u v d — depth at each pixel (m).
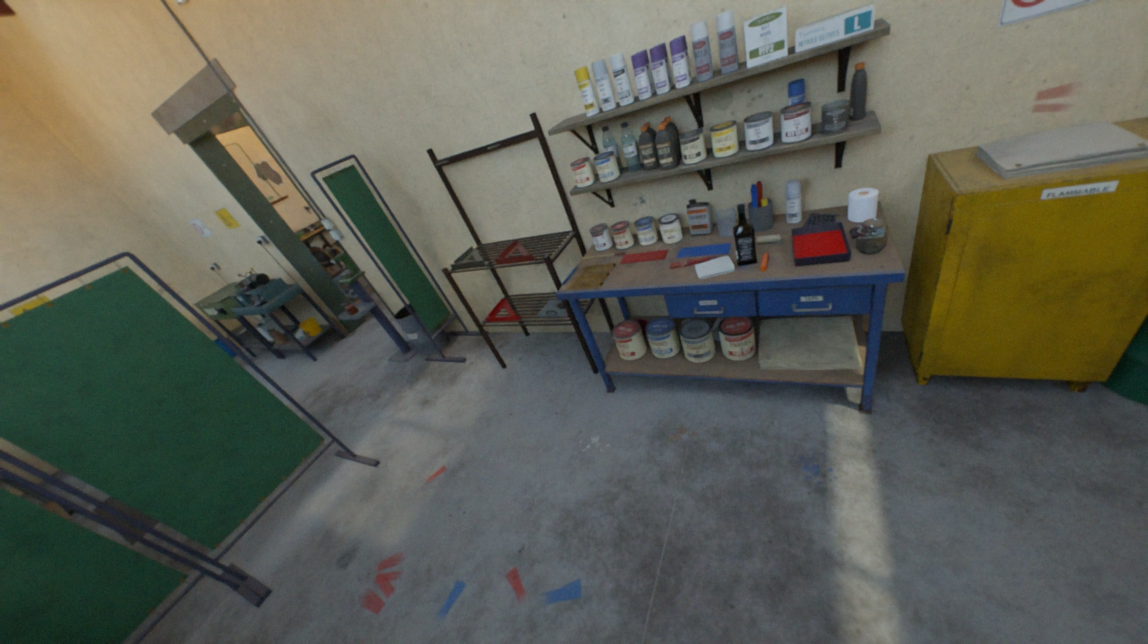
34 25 3.280
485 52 2.050
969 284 1.502
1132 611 1.133
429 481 2.434
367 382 3.686
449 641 1.666
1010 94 1.442
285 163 3.213
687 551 1.646
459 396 3.039
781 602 1.412
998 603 1.234
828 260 1.539
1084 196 1.219
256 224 3.998
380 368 3.824
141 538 1.892
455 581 1.868
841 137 1.521
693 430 2.108
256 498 2.304
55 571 1.682
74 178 4.510
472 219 2.847
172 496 1.989
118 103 3.549
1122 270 1.301
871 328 1.587
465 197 2.738
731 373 2.076
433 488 2.378
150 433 1.937
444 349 3.711
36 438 1.638
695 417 2.171
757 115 1.651
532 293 3.120
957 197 1.343
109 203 4.739
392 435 2.922
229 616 2.121
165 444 1.981
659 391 2.410
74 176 4.510
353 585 2.028
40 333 1.650
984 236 1.384
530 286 3.076
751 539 1.604
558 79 2.001
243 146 5.894
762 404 2.098
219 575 2.147
